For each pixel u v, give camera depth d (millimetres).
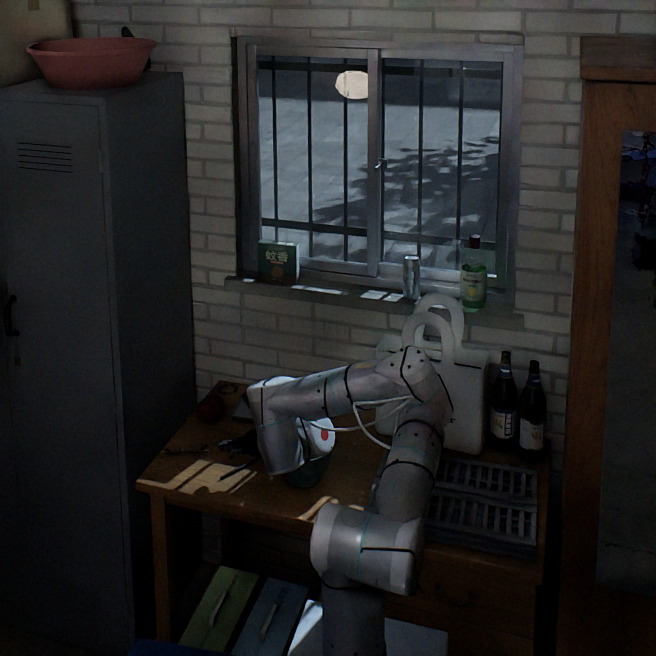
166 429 2583
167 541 2261
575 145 2235
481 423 2270
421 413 1758
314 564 1530
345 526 1525
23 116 2254
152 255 2442
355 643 1523
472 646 1965
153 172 2424
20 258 2345
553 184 2271
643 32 2125
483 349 2423
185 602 2726
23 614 2593
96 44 2549
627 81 1636
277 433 1928
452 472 2198
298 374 2646
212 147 2604
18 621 2606
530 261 2329
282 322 2632
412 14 2319
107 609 2470
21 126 2262
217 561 2886
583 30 2175
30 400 2426
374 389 1849
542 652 2519
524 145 2281
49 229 2292
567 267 2297
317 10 2409
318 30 2419
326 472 2223
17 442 2473
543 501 2098
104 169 2196
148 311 2435
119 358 2290
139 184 2348
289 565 2788
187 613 2681
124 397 2324
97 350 2311
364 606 1522
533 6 2206
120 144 2239
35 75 2449
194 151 2628
